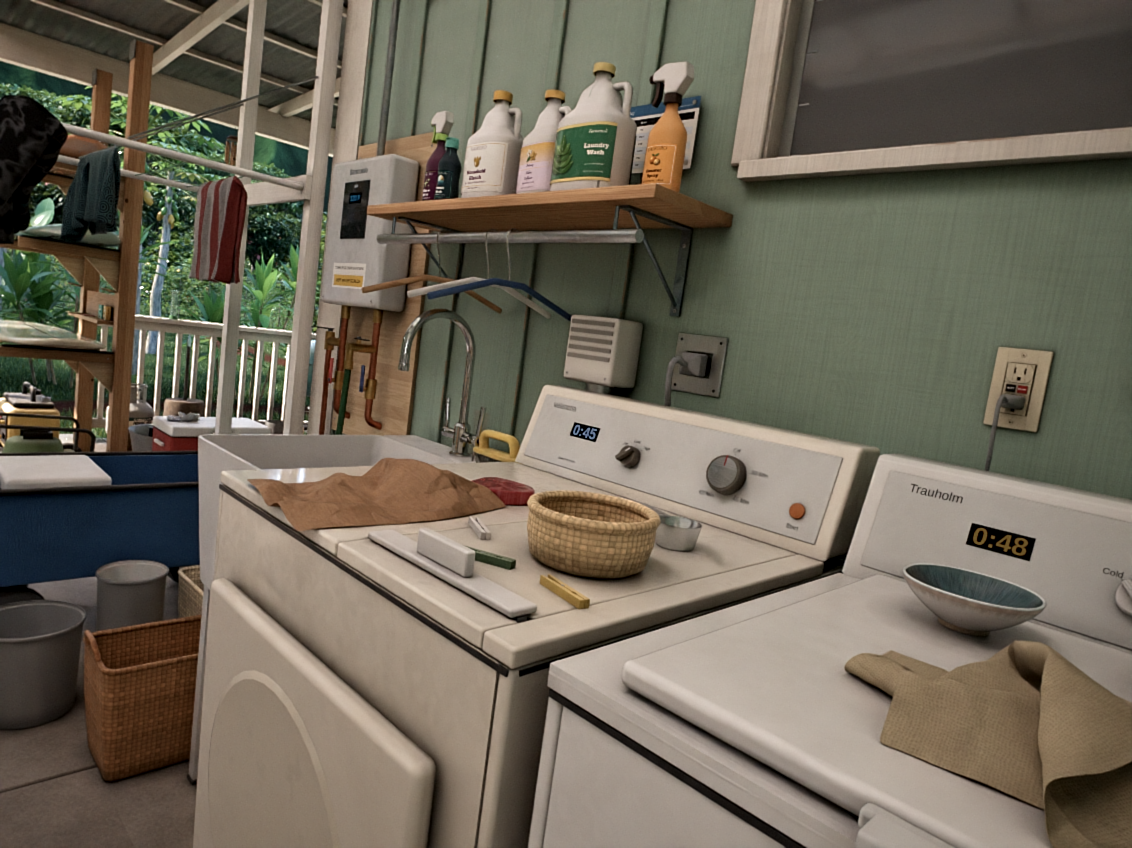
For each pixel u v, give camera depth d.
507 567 0.804
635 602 0.753
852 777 0.430
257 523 0.980
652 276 1.495
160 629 1.907
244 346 5.943
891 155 1.124
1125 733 0.429
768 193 1.308
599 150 1.373
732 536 1.098
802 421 1.258
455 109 1.987
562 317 1.682
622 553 0.799
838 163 1.184
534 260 1.743
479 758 0.634
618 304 1.545
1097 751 0.418
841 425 1.208
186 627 1.954
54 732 1.849
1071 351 0.979
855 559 0.967
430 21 2.078
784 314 1.284
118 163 2.164
